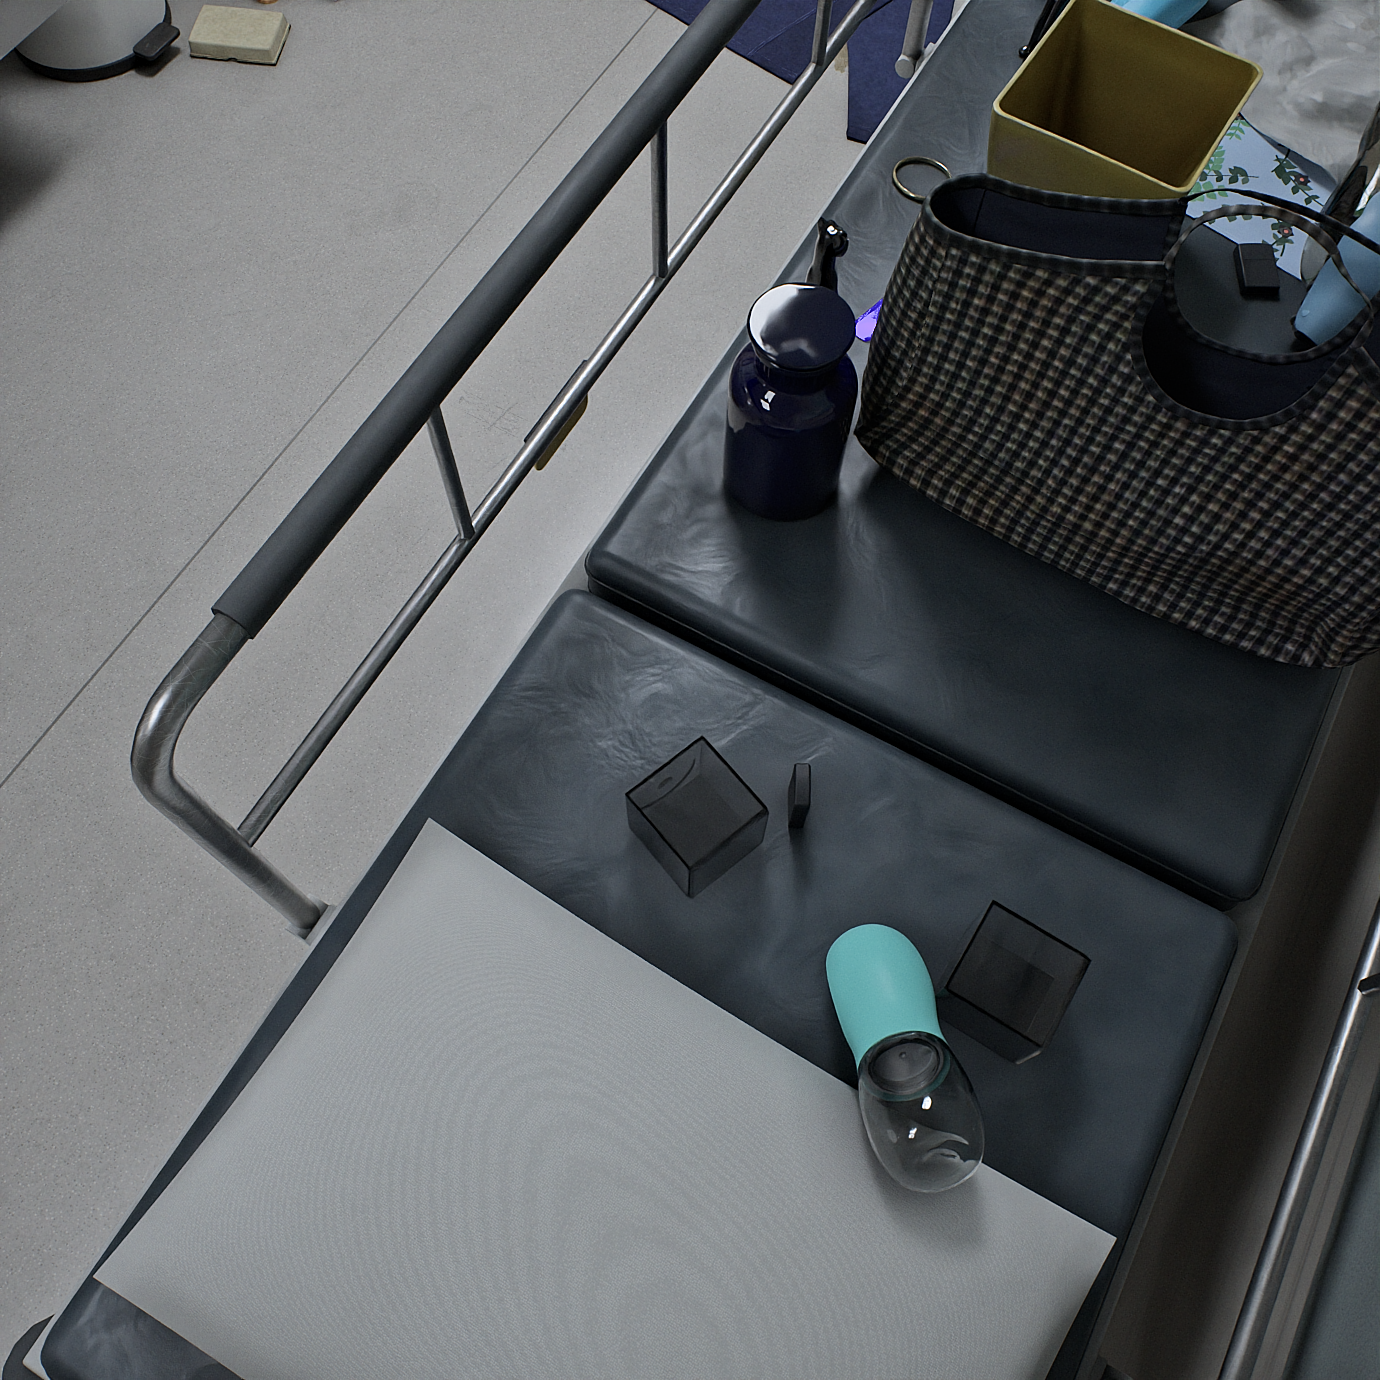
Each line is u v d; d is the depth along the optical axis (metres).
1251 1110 1.192
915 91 1.316
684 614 1.064
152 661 1.846
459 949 0.831
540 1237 0.734
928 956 0.933
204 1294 0.765
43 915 1.686
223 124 2.303
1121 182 1.057
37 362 2.071
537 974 0.818
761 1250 0.734
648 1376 0.701
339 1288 0.740
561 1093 0.769
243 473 1.985
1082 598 1.062
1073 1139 0.881
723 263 2.178
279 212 2.215
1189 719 1.017
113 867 1.715
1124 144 1.211
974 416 0.969
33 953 1.665
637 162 2.276
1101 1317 0.915
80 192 2.229
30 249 2.173
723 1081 0.793
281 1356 0.745
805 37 2.410
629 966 0.850
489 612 1.887
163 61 2.370
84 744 1.790
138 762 0.723
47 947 1.668
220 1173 0.790
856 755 1.000
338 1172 0.765
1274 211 0.725
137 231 2.193
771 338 0.921
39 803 1.752
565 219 0.868
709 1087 0.787
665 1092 0.778
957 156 1.275
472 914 0.854
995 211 0.894
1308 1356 0.829
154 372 2.066
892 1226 0.761
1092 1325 0.840
